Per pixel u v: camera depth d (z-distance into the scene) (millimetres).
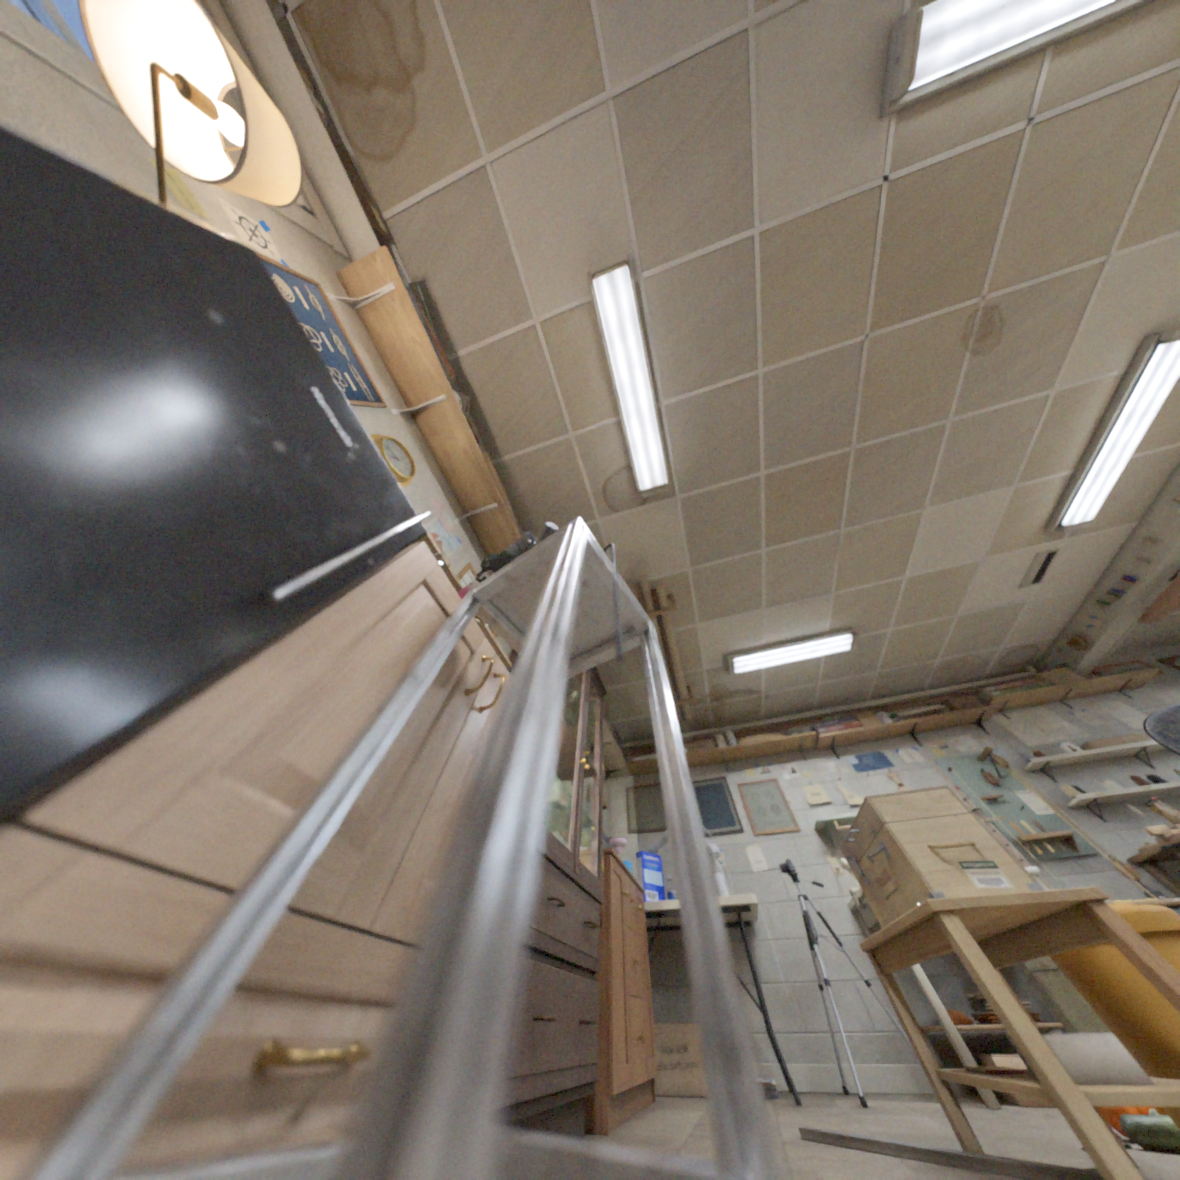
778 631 2758
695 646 2869
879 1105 1277
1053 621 2662
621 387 1682
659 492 1996
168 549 269
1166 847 1650
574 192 1340
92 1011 217
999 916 737
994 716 2789
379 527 518
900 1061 1576
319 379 465
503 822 167
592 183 1324
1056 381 1686
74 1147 166
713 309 1560
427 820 546
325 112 1215
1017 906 680
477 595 754
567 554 503
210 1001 224
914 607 2598
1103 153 1235
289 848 299
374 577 567
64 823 224
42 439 217
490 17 1092
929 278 1470
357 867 416
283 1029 307
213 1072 258
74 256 250
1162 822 1958
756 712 3414
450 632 632
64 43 586
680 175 1307
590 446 1940
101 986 224
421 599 681
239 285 378
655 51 1130
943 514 2137
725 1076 250
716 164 1287
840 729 2916
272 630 334
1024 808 2209
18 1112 185
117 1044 203
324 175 1166
